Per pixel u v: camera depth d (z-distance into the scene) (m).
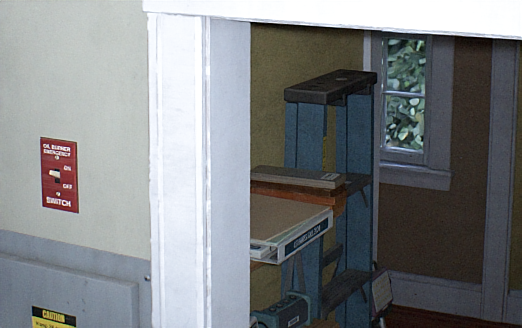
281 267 2.887
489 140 5.425
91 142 1.664
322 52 3.073
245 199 1.668
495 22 1.322
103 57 1.636
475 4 1.332
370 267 3.170
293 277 2.882
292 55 2.903
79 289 1.671
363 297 3.151
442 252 5.628
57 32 1.673
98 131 1.655
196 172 1.558
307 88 2.839
